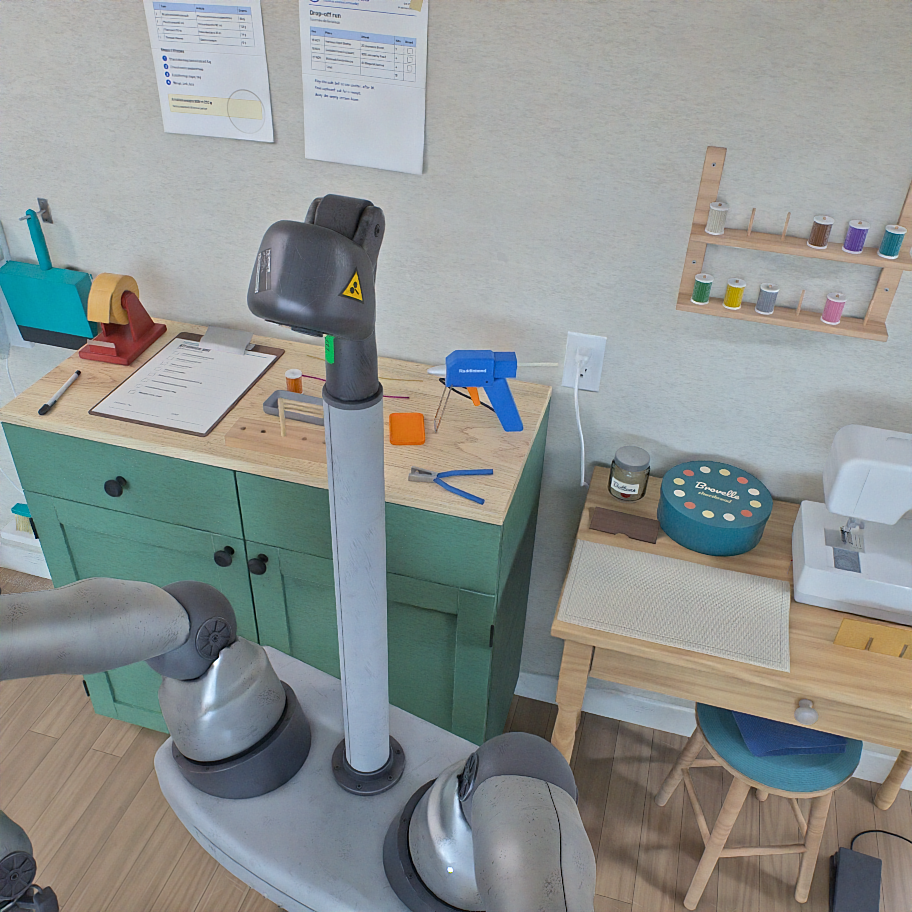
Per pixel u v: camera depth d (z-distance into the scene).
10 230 1.808
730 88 1.295
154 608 0.928
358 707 0.964
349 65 1.428
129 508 1.553
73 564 1.698
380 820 1.005
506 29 1.334
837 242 1.376
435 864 0.875
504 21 1.328
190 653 0.960
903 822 1.927
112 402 1.533
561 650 2.060
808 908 1.764
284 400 1.546
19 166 1.714
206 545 1.553
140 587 0.938
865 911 1.721
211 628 0.974
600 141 1.389
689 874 1.814
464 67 1.382
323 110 1.482
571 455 1.742
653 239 1.454
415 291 1.631
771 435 1.597
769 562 1.502
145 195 1.673
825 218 1.324
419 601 1.484
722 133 1.333
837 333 1.395
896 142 1.275
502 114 1.407
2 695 2.116
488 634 1.483
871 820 1.929
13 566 2.454
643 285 1.504
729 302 1.428
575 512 1.819
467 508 1.339
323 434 1.449
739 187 1.370
